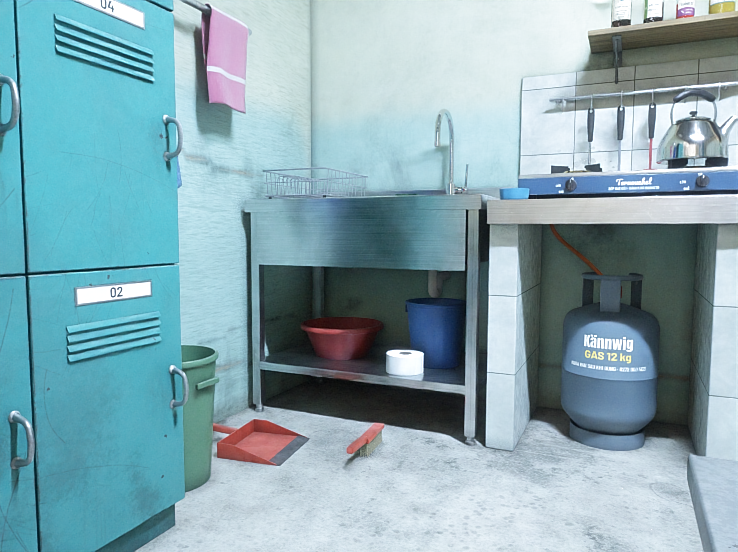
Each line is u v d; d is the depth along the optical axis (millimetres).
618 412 1812
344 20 2558
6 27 937
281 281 2479
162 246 1267
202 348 1713
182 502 1494
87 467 1110
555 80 2195
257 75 2269
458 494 1544
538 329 2273
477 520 1405
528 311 2028
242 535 1333
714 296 1579
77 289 1074
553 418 2174
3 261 947
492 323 1841
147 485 1252
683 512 1447
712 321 1588
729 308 1566
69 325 1063
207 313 2050
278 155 2424
